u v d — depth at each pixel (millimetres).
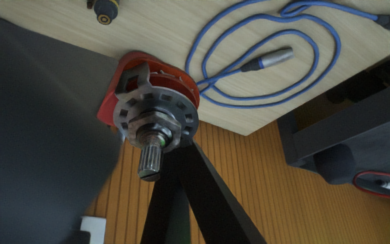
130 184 438
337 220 735
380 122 447
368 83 932
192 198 78
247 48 411
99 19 296
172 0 340
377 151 591
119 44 397
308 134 547
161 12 354
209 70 449
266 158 676
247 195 580
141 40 392
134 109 80
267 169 658
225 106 526
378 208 908
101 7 296
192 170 84
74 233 331
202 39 394
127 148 464
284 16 351
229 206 69
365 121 466
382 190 779
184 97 77
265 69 451
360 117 475
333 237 690
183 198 86
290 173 706
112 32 378
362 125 468
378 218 876
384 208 934
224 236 64
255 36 393
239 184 580
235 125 599
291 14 349
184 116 82
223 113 557
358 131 470
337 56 423
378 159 628
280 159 708
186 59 426
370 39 405
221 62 434
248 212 559
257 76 465
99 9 295
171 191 84
